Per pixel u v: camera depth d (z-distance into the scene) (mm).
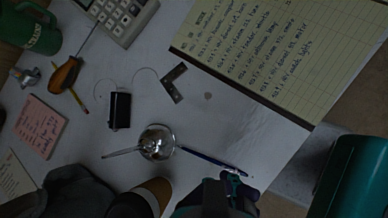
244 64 239
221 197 79
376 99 823
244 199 130
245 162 241
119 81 304
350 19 210
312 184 657
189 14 265
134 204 166
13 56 366
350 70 207
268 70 230
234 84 250
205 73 265
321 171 649
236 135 247
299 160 673
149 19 292
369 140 211
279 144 232
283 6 231
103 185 275
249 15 242
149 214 168
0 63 355
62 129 324
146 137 245
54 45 331
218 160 251
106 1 294
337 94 208
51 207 209
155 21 293
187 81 271
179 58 277
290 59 224
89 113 316
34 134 337
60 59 343
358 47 206
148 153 243
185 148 259
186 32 265
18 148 356
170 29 285
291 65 224
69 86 325
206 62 253
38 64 358
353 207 204
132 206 165
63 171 264
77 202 220
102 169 301
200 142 259
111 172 296
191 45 261
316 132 665
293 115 227
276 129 234
